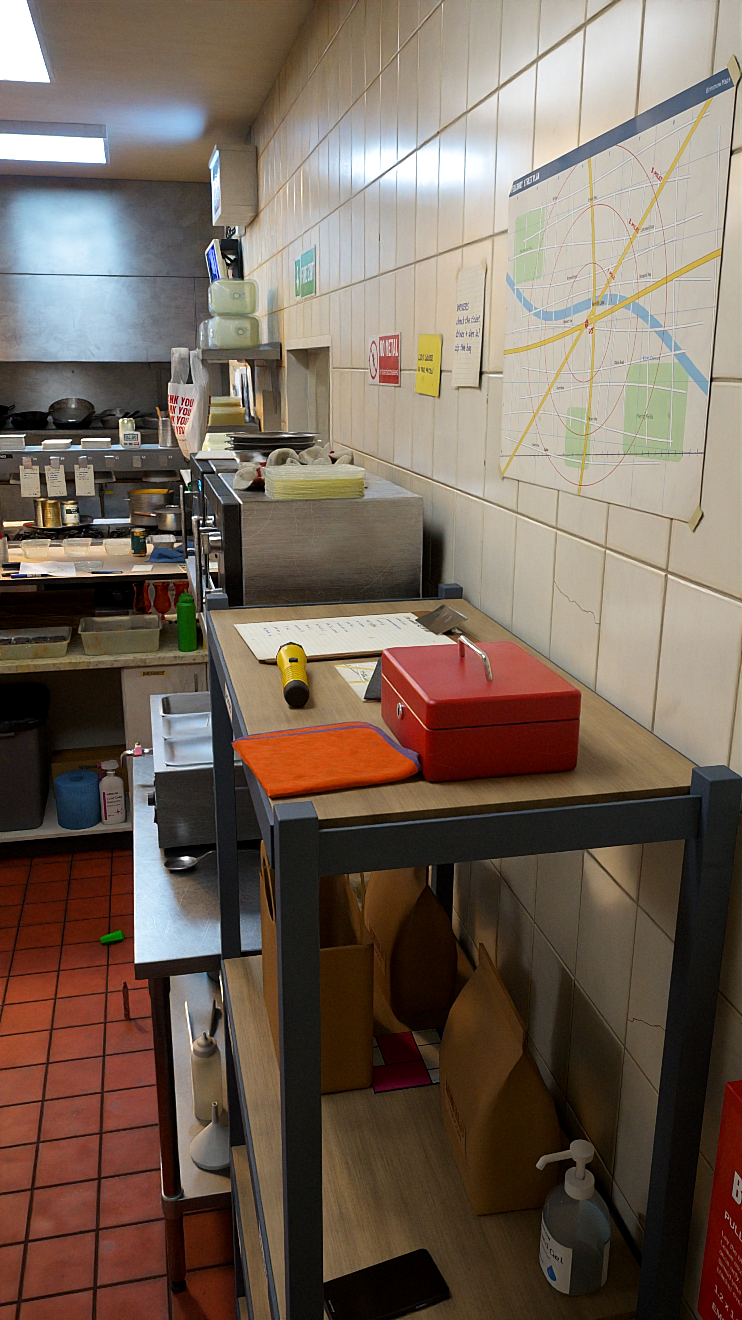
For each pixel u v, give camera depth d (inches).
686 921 39.67
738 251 37.05
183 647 159.85
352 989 58.28
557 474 54.04
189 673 160.33
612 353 47.05
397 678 42.38
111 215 218.99
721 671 39.80
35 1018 125.22
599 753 42.03
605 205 46.87
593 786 38.75
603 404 48.26
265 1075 61.55
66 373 268.66
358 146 94.62
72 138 169.59
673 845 44.35
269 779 38.55
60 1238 93.80
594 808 37.12
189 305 227.63
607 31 45.83
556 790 38.37
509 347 59.78
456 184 67.70
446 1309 46.37
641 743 43.15
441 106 69.79
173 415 156.50
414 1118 58.08
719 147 37.71
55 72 137.71
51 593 173.43
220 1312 86.55
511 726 38.90
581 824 37.20
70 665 154.94
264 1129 57.22
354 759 40.53
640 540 45.62
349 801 37.35
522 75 55.65
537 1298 46.93
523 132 56.00
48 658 156.37
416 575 74.09
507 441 61.02
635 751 42.25
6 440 162.26
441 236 71.53
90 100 152.40
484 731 38.71
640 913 47.76
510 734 38.98
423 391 77.77
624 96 44.64
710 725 40.82
